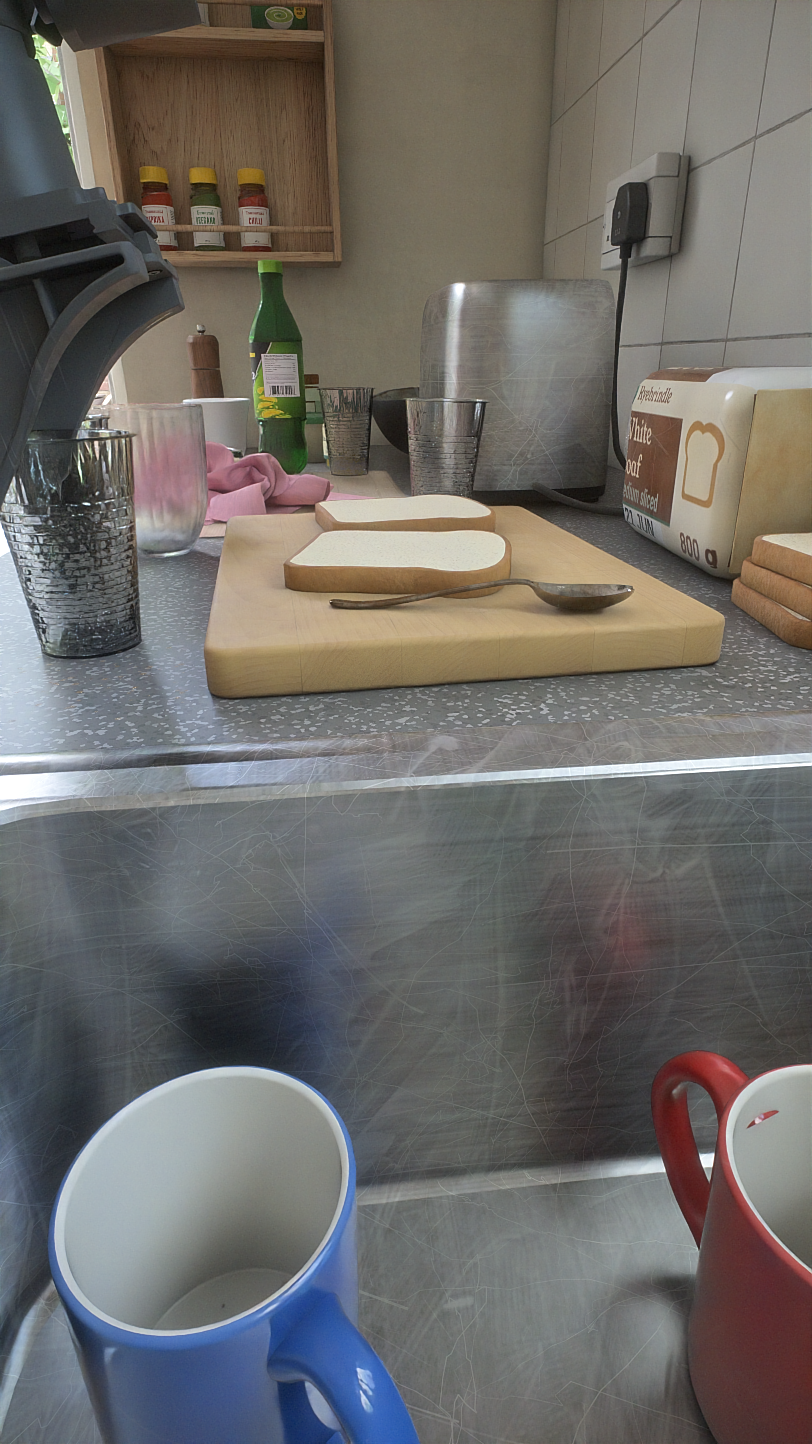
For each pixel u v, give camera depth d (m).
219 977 0.284
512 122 1.238
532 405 0.742
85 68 1.159
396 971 0.291
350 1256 0.220
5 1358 0.270
